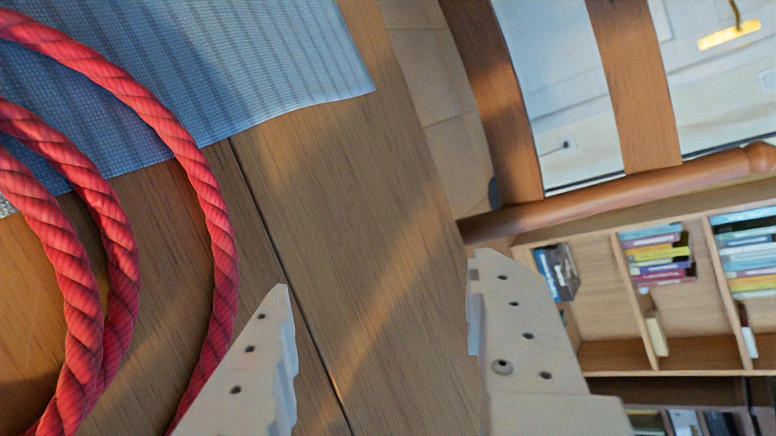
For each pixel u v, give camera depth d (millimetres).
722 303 2144
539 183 519
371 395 254
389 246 294
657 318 2127
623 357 2287
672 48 1963
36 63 162
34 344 146
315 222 249
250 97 231
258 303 211
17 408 140
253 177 223
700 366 2035
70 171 155
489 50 512
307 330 230
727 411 1861
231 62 227
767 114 1873
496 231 536
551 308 96
